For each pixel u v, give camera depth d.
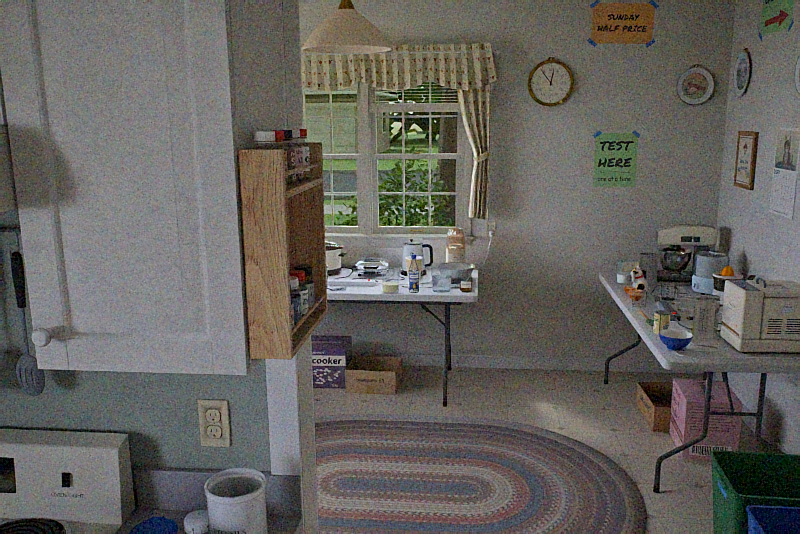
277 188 1.166
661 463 3.748
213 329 1.223
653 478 3.595
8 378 1.650
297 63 1.529
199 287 1.217
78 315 1.250
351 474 3.648
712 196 4.774
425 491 3.478
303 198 1.460
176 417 1.626
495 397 4.639
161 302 1.224
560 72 4.678
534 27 4.664
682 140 4.718
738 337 3.229
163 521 1.584
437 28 4.728
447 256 4.806
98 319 1.246
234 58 1.145
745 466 3.081
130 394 1.626
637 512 3.280
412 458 3.812
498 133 4.831
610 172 4.808
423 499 3.405
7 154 1.194
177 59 1.137
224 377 1.593
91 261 1.221
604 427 4.183
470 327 5.140
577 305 5.025
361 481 3.578
